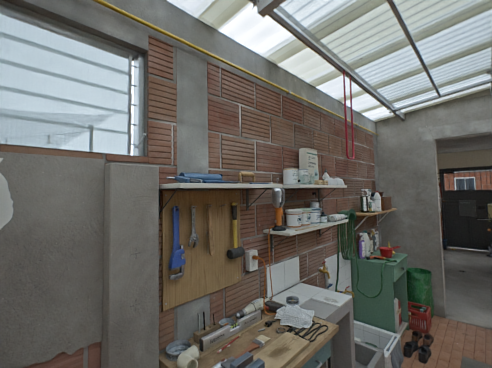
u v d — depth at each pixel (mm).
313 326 1368
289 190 2015
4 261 804
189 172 1344
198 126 1405
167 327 1211
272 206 1846
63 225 920
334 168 2634
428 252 3276
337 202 2643
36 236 864
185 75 1361
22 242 837
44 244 878
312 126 2342
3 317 796
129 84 1209
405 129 3491
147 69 1213
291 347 1158
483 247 6382
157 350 1080
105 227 1004
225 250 1477
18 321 820
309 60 1983
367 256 2856
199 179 1185
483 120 2953
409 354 2415
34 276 855
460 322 3030
